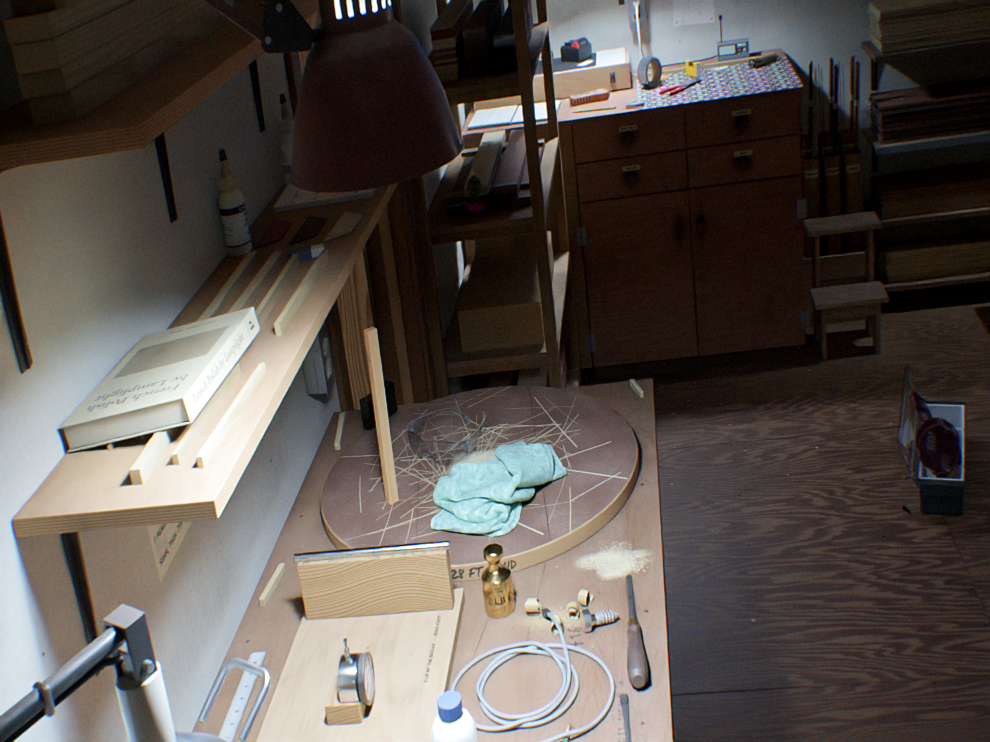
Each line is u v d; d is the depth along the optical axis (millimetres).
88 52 1229
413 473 2186
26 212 1357
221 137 1999
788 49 4851
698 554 3624
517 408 2343
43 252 1389
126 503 1268
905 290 5052
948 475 3605
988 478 3727
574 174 4459
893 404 4226
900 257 4833
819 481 3869
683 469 4072
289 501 2224
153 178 1712
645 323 4613
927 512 3609
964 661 3029
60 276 1425
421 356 3569
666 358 4649
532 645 1717
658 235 4495
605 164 4431
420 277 3539
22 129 1198
